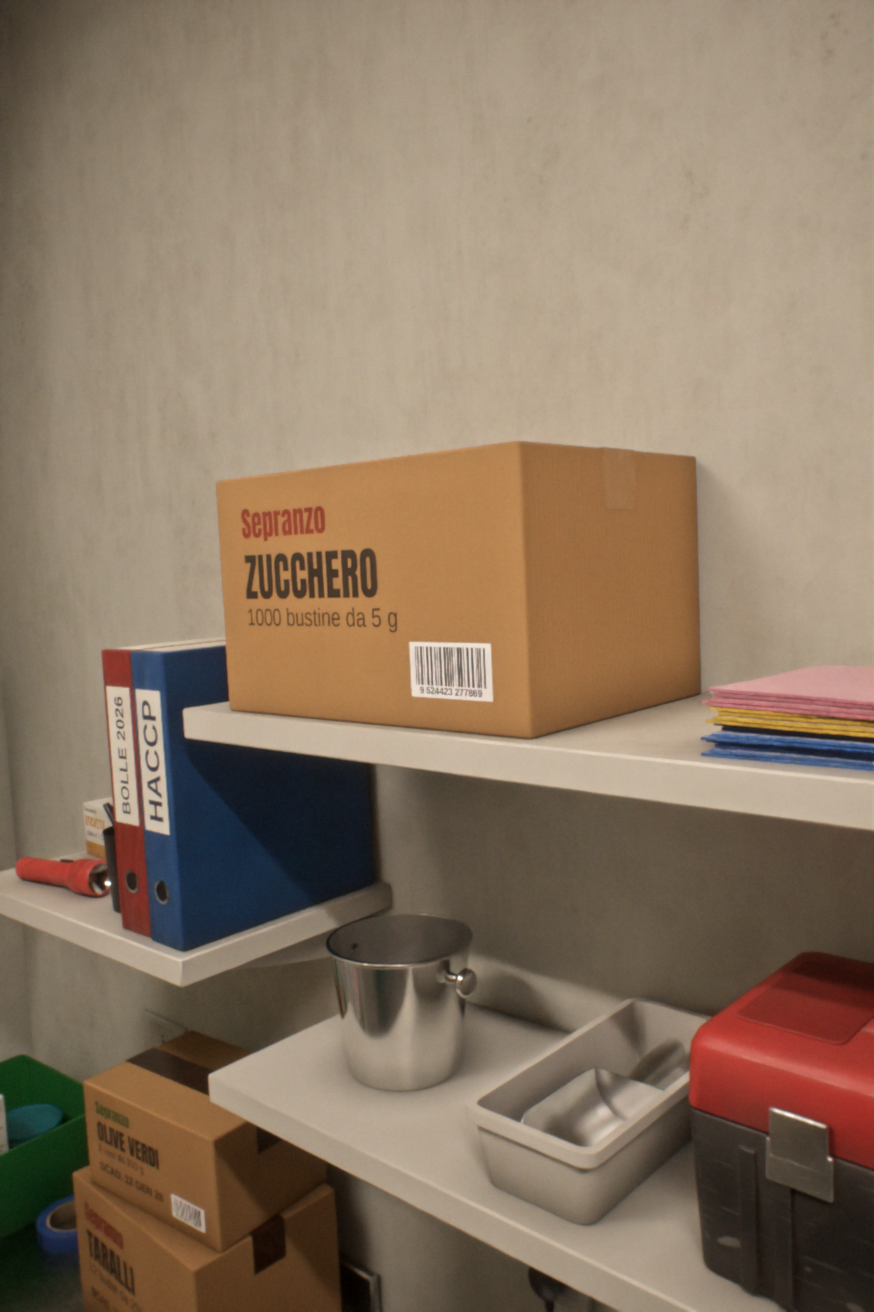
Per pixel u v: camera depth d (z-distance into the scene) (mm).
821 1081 687
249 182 1366
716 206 950
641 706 910
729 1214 743
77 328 1673
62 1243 1572
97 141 1585
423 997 1026
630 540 889
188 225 1459
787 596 942
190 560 1534
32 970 2002
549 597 803
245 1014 1557
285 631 960
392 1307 1401
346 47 1229
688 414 988
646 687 915
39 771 1904
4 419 1860
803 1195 702
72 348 1689
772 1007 775
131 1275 1331
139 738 1124
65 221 1665
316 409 1325
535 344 1095
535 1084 938
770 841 976
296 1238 1323
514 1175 856
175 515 1548
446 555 827
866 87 855
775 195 913
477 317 1142
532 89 1066
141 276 1545
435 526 831
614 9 997
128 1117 1333
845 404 891
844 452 896
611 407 1042
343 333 1280
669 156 975
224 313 1426
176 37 1435
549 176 1063
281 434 1374
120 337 1596
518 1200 858
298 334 1333
